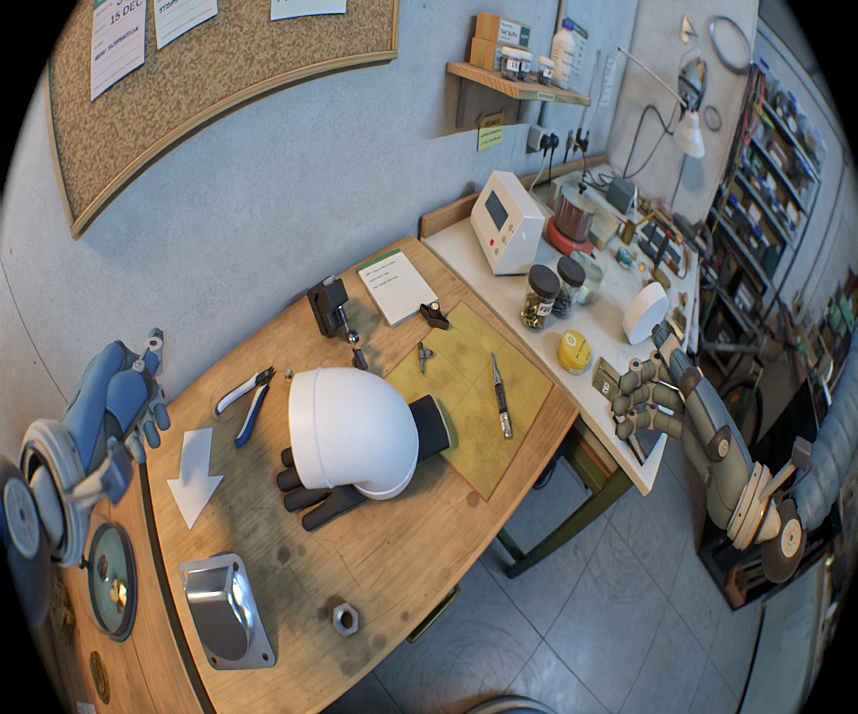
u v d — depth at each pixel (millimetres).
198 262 366
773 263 1098
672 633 956
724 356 1756
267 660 258
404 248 662
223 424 413
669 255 881
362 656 289
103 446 129
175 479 347
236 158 335
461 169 709
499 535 1096
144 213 250
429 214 698
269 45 264
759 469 181
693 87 661
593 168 1239
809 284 819
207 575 252
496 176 667
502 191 643
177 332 383
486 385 500
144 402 205
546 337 599
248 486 373
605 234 817
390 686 909
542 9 527
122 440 163
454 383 496
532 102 735
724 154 744
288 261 509
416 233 726
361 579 338
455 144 647
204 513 337
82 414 108
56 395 170
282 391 457
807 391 531
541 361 573
